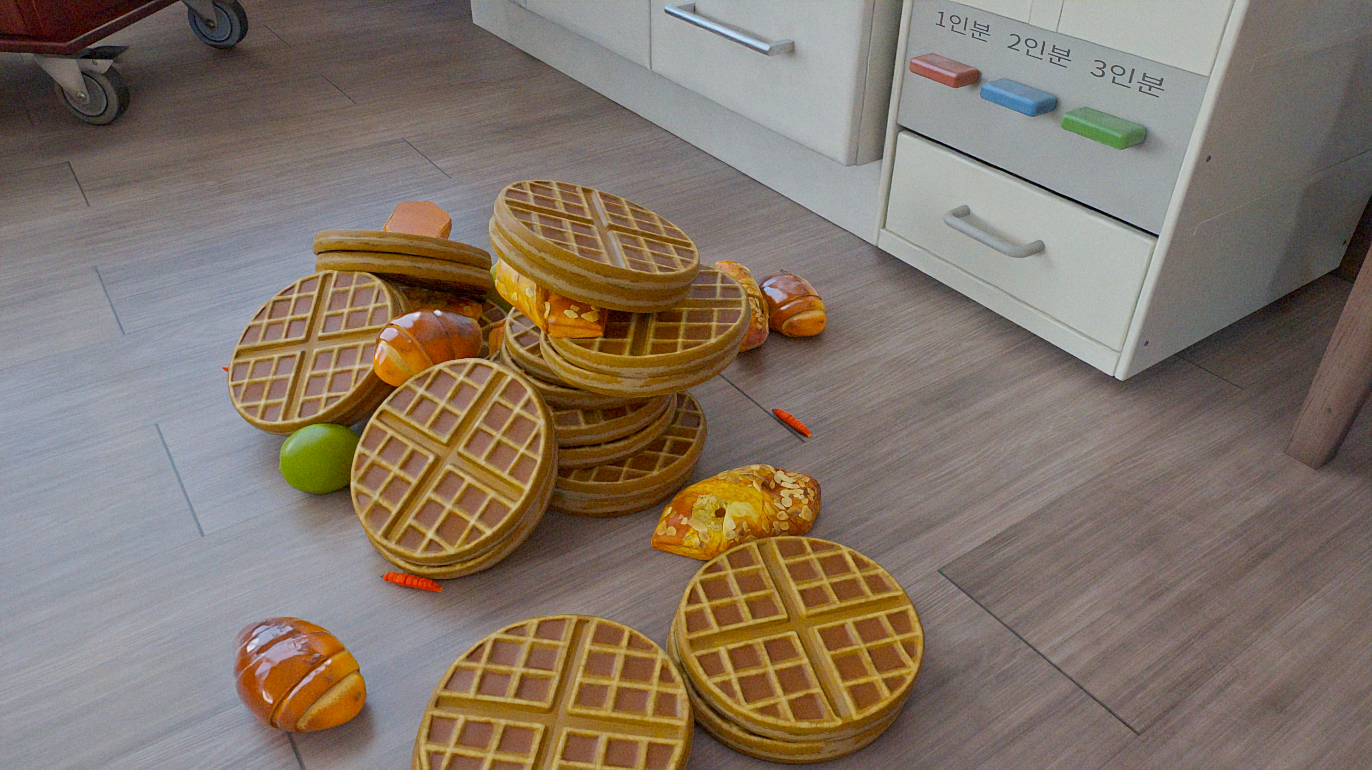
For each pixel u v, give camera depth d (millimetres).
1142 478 885
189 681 699
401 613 751
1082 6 873
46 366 1016
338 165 1439
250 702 648
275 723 650
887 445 921
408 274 930
